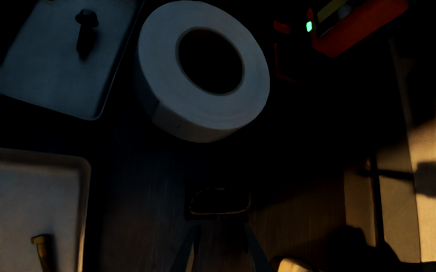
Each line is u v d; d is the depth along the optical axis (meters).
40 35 0.225
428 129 0.317
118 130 0.247
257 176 0.317
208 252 0.263
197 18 0.262
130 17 0.279
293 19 0.439
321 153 0.388
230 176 0.298
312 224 0.344
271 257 0.299
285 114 0.352
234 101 0.260
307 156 0.371
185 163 0.274
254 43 0.295
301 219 0.337
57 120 0.220
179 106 0.227
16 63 0.209
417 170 0.323
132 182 0.242
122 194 0.235
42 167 0.203
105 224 0.221
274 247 0.305
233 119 0.254
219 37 0.276
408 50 0.358
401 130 0.351
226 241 0.276
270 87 0.303
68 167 0.212
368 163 0.363
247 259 0.283
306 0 0.619
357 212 0.364
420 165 0.320
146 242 0.235
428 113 0.320
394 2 0.192
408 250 0.309
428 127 0.317
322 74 0.440
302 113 0.323
